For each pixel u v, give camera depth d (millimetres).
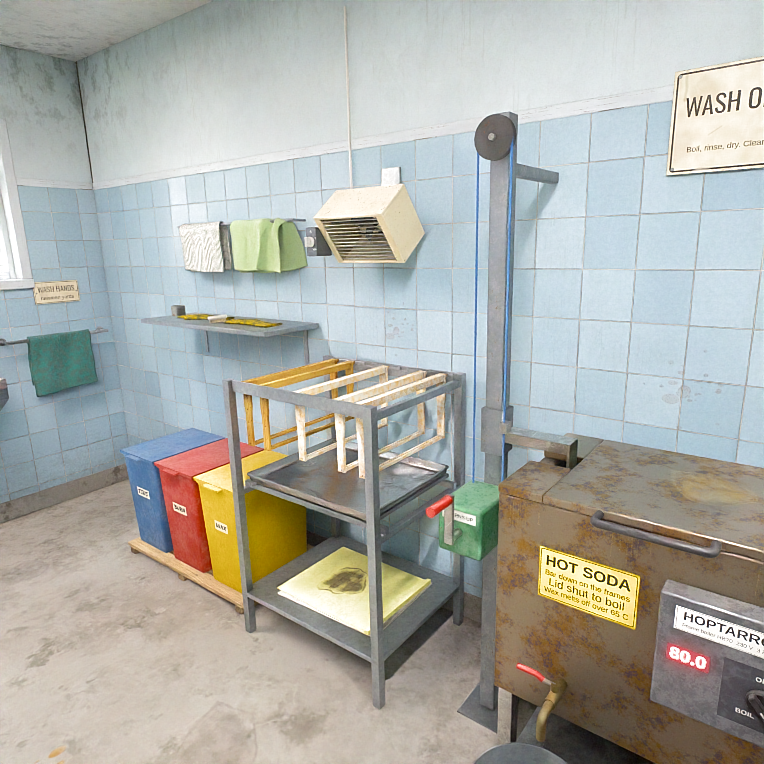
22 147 2971
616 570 1221
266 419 1913
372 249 2027
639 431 1691
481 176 1828
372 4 1946
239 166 2496
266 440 1936
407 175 1994
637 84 1515
